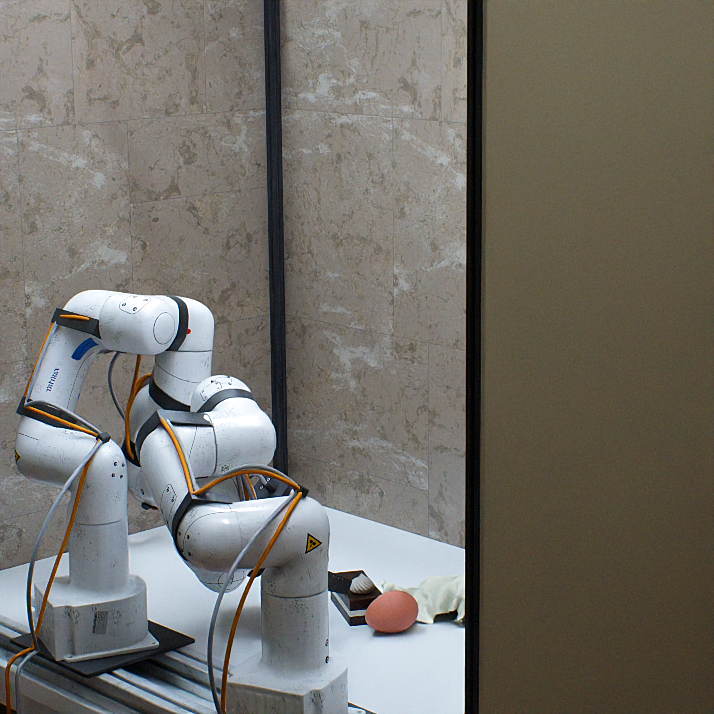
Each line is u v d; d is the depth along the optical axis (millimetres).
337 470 3169
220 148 3072
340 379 3126
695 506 2037
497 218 1735
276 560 2104
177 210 3028
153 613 2695
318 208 3099
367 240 3024
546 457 1841
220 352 3140
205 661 2407
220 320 3129
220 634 2609
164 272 3029
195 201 3052
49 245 2862
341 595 2674
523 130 1742
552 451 1846
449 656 2520
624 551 1957
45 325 2879
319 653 2144
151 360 3038
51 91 2822
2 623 2555
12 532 2895
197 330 2497
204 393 2336
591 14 1785
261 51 3102
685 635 2062
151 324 2420
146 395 2546
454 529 2982
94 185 2904
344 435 3141
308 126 3085
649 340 1931
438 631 2613
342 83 3008
